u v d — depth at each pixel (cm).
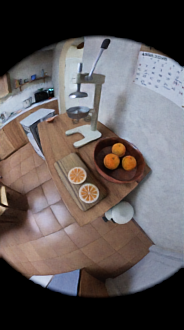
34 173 124.6
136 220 94.5
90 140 48.1
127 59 12.6
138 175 36.1
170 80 9.0
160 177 42.5
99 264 59.9
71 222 96.3
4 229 46.1
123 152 40.9
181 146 23.6
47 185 118.6
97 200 32.2
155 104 24.3
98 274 45.2
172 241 36.9
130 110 38.4
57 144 47.0
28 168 127.1
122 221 70.5
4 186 60.4
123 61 15.1
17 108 96.0
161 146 34.3
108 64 21.8
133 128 44.4
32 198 101.9
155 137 35.1
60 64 46.4
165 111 22.4
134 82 23.3
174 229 36.1
